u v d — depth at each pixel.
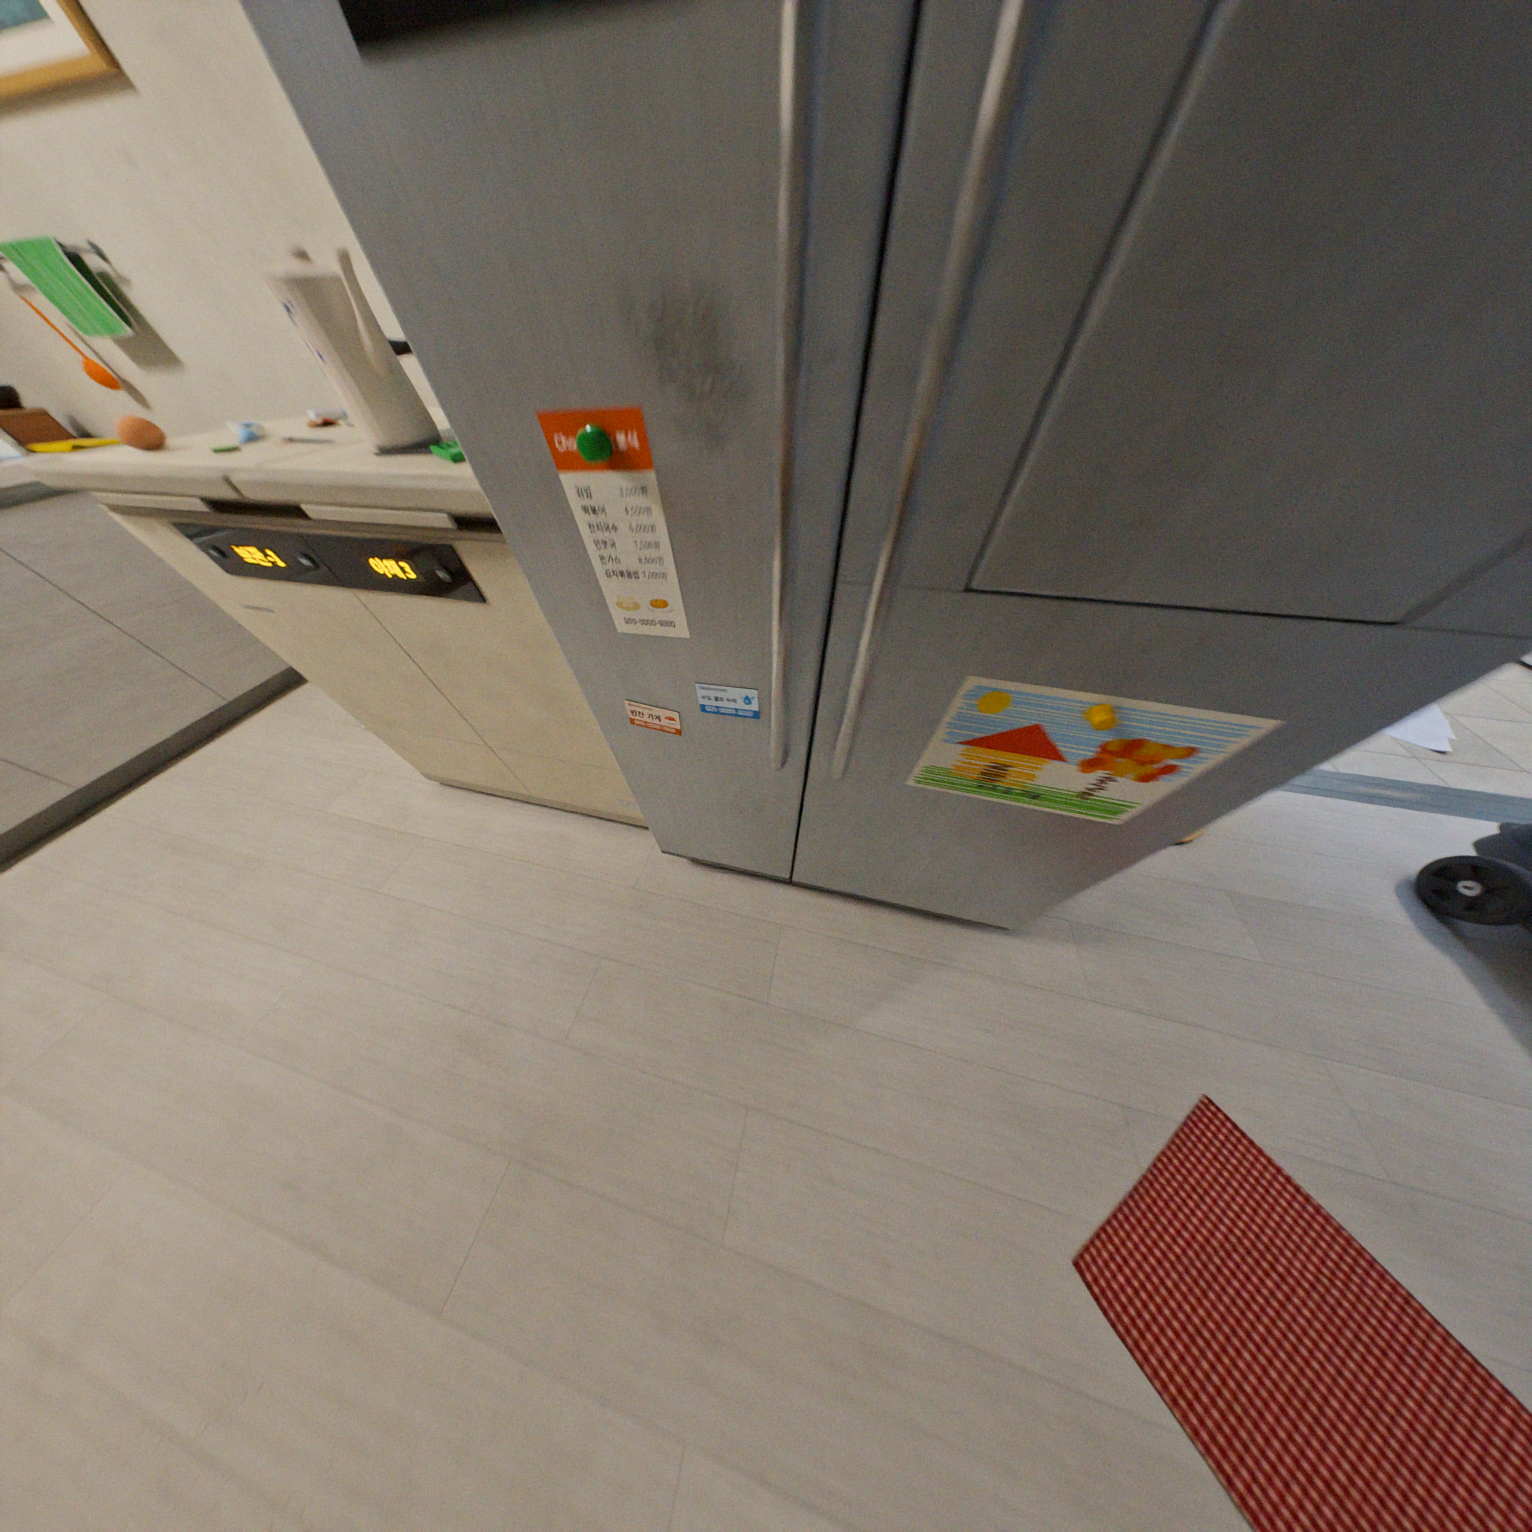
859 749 0.537
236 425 0.702
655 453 0.319
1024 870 0.674
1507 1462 0.521
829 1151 0.733
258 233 0.812
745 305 0.244
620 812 1.140
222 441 0.684
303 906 1.077
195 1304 0.636
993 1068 0.806
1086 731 0.424
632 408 0.298
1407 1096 0.761
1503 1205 0.667
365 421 0.540
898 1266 0.642
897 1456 0.535
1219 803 0.458
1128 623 0.331
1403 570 0.262
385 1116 0.783
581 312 0.264
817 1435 0.547
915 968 0.934
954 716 0.452
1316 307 0.196
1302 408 0.221
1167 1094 0.773
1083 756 0.452
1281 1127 0.737
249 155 0.730
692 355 0.267
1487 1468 0.518
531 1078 0.816
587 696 0.592
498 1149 0.747
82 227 0.876
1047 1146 0.729
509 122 0.213
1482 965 0.905
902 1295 0.623
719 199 0.215
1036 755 0.468
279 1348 0.606
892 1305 0.617
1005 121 0.152
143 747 1.362
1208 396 0.225
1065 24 0.161
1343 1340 0.584
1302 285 0.192
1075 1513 0.507
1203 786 0.444
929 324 0.201
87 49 0.668
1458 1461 0.522
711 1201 0.695
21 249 0.890
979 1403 0.560
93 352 1.090
